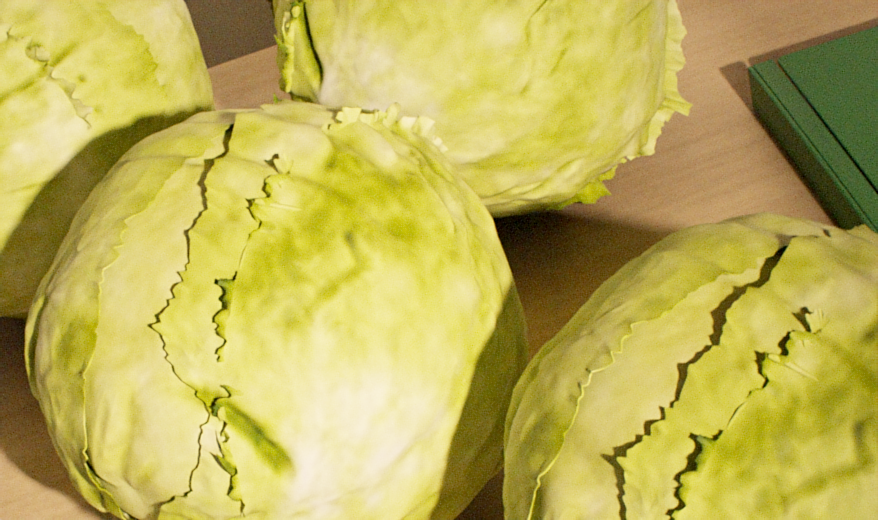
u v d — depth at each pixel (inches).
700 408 22.67
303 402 26.29
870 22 37.07
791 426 22.28
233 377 26.35
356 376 26.34
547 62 31.39
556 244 34.61
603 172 33.83
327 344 26.24
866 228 24.34
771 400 22.43
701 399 22.69
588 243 34.44
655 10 32.47
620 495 23.23
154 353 26.82
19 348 35.96
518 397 25.73
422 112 31.87
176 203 27.37
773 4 38.14
